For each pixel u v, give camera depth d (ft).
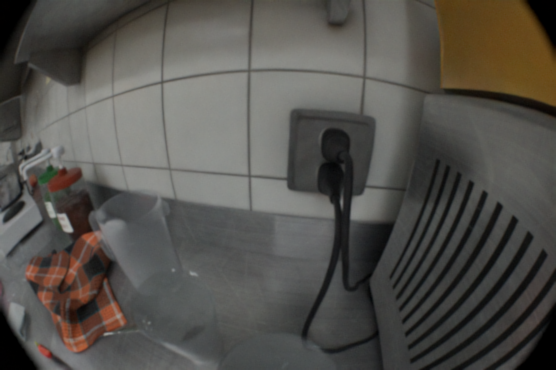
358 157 0.689
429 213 0.451
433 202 0.437
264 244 1.077
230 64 0.738
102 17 0.499
